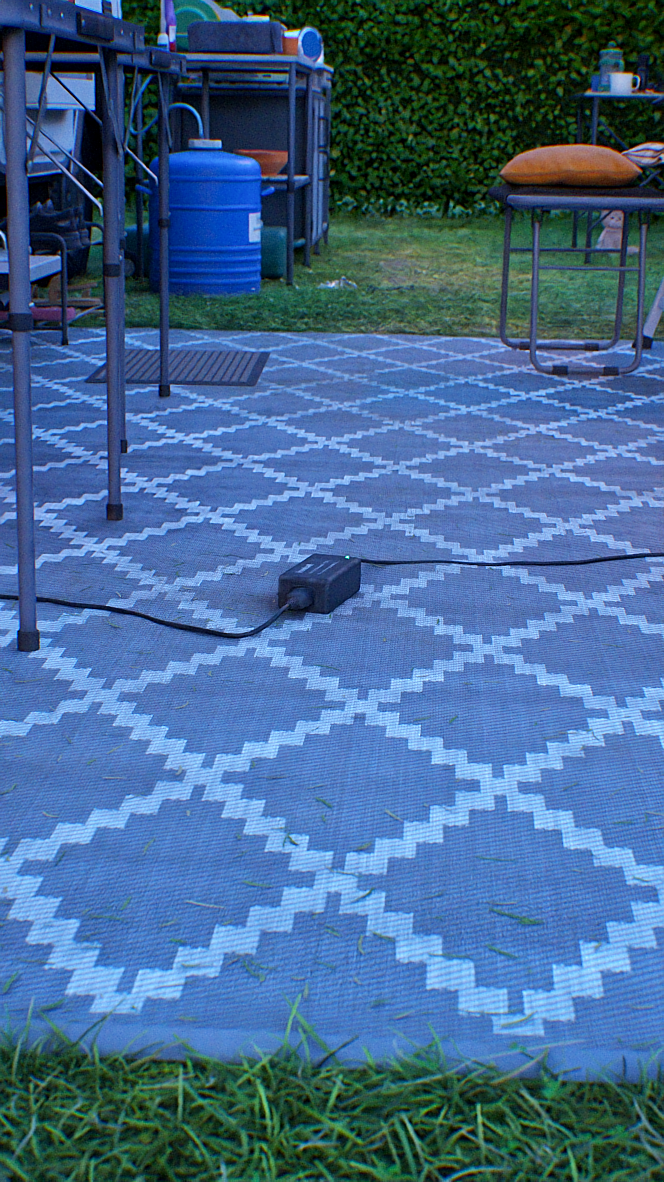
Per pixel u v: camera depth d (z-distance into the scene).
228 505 2.755
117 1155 1.029
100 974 1.241
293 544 2.508
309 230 7.008
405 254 8.075
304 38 7.610
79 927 1.311
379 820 1.526
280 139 7.022
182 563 2.384
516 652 2.020
